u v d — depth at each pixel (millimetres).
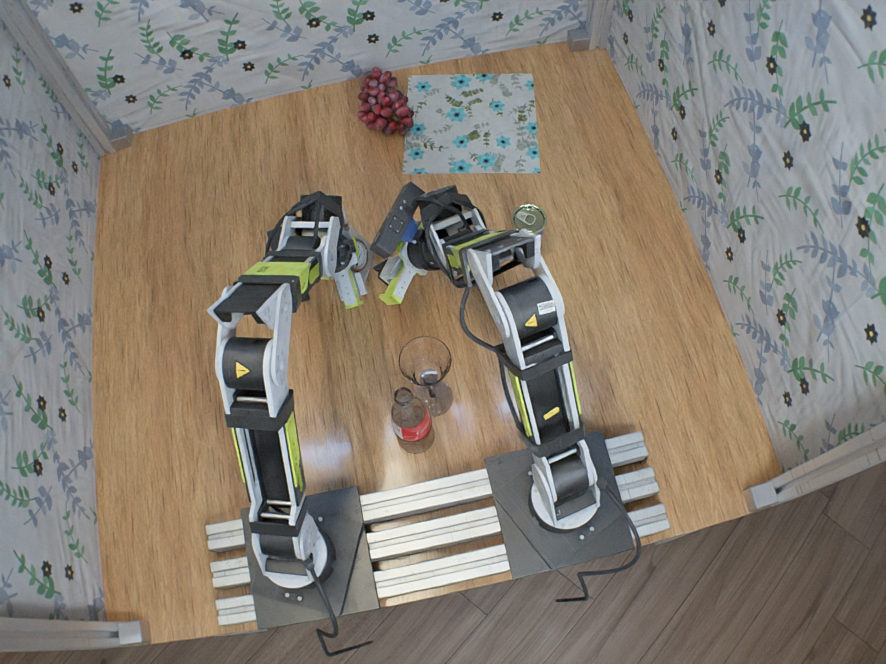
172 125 1353
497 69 1366
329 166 1284
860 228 700
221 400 1106
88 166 1264
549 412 823
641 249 1183
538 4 1282
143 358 1143
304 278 783
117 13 1063
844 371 793
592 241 1194
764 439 1039
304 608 927
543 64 1368
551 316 694
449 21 1282
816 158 755
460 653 1606
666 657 1572
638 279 1160
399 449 1062
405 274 1038
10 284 912
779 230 886
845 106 669
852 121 664
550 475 810
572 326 1131
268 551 818
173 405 1106
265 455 801
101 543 1016
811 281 833
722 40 899
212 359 1136
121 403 1111
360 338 1139
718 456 1032
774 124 829
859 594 1591
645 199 1225
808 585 1615
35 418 916
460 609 1649
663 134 1207
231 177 1287
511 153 1276
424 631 1631
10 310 901
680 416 1062
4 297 890
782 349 949
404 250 1037
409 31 1286
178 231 1244
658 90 1176
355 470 1052
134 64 1182
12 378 874
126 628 928
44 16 1013
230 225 1242
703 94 1008
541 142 1285
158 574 995
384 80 1259
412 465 1051
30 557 812
